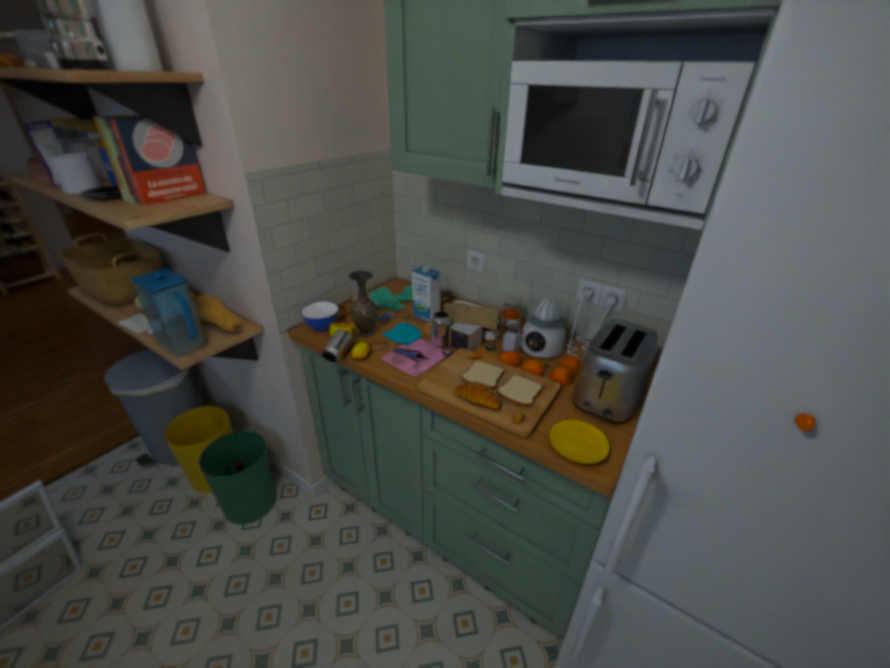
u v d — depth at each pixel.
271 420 1.930
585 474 1.023
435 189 1.662
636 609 1.046
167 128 1.218
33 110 5.650
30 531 1.515
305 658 1.457
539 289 1.583
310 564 1.735
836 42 0.473
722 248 0.619
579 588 1.266
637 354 1.123
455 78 1.089
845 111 0.491
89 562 1.724
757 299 0.621
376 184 1.696
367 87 1.518
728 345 0.670
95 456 2.188
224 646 1.483
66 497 1.981
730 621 0.897
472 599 1.632
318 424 1.807
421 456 1.459
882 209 0.508
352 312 1.475
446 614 1.585
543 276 1.551
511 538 1.357
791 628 0.820
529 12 0.862
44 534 1.556
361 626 1.545
